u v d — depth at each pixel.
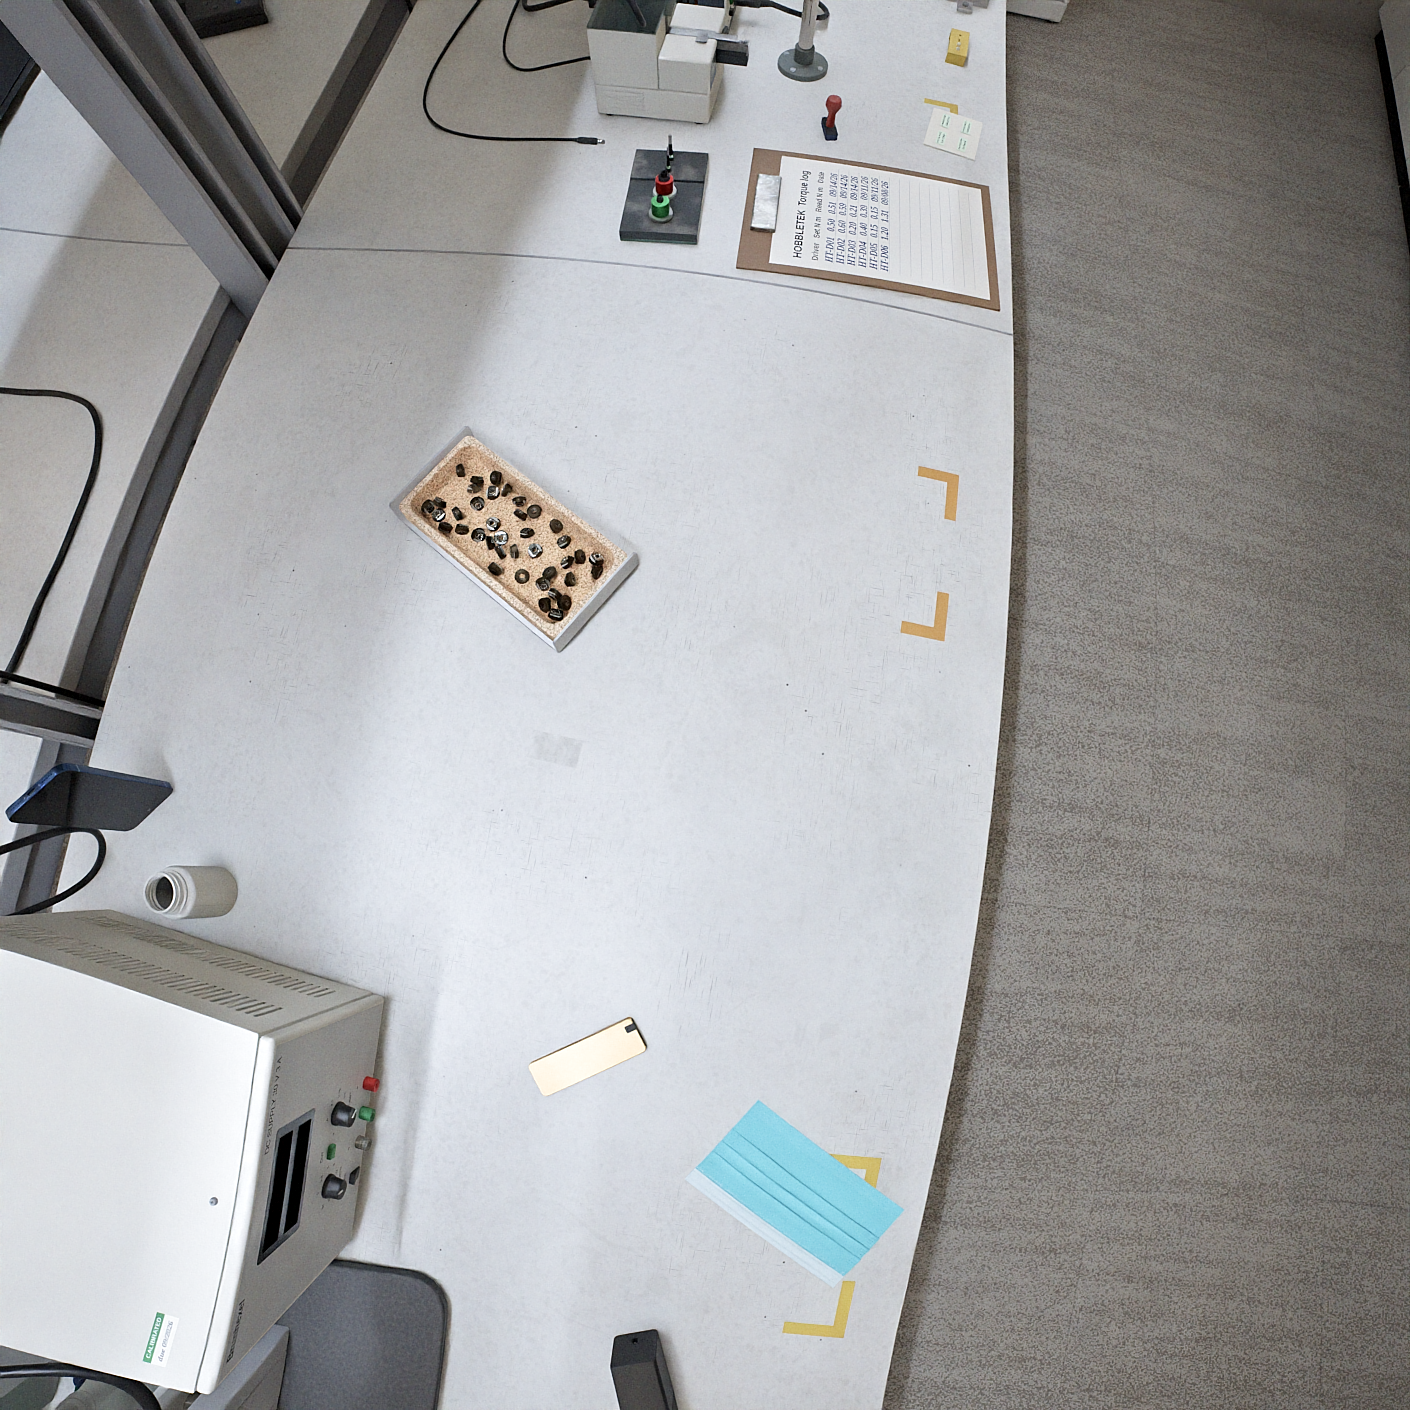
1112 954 1.410
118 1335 0.361
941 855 0.632
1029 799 1.474
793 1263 0.553
